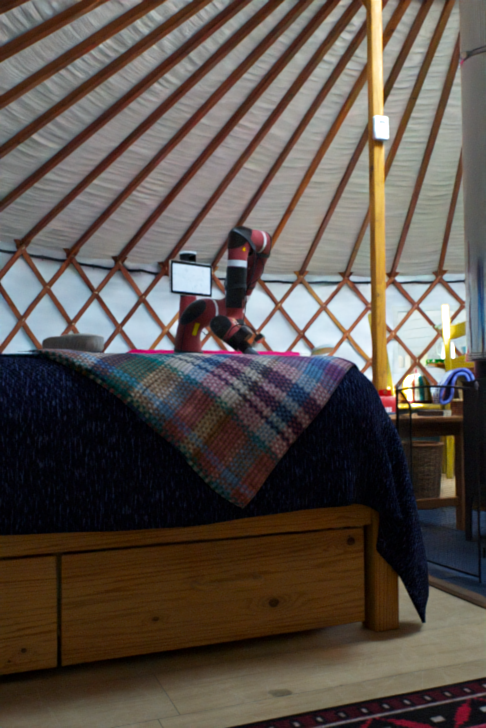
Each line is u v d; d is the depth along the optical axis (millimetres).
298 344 6190
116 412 1360
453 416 2696
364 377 1629
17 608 1330
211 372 1465
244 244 3103
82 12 3106
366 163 5027
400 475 1617
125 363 1419
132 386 1373
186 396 1411
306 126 4575
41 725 1168
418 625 1647
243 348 2970
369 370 6270
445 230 5691
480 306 2426
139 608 1415
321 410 1522
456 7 3971
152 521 1370
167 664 1425
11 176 4119
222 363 1498
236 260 3102
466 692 1260
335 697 1265
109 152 4296
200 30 3637
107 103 3883
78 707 1233
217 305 3298
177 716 1196
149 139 4312
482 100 2437
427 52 4199
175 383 1417
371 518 1617
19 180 4202
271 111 4436
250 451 1439
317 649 1500
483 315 2418
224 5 3557
